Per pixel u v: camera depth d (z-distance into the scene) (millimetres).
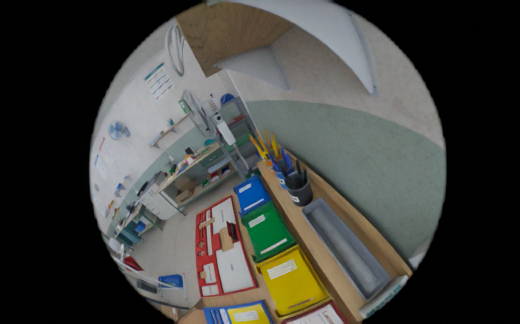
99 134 809
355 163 251
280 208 559
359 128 189
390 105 101
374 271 154
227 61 232
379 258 173
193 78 1552
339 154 298
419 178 90
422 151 74
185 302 690
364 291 128
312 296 219
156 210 1956
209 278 372
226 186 2232
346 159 279
